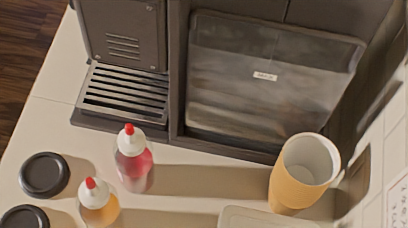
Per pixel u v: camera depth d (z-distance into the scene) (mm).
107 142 906
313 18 643
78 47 1005
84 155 891
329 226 848
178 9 567
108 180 870
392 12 755
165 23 600
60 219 833
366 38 655
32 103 938
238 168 892
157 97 882
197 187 871
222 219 753
